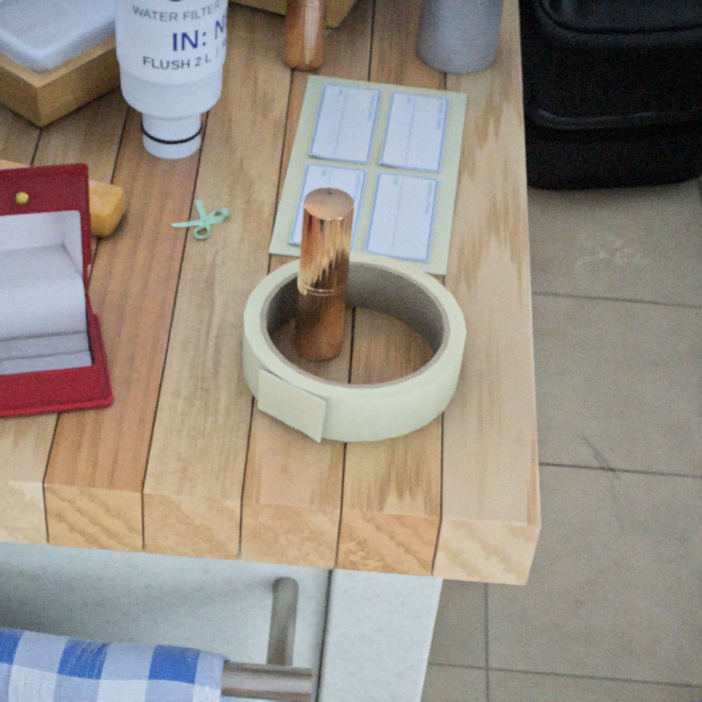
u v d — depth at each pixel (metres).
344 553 0.682
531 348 0.730
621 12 2.120
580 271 2.171
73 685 0.715
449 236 0.777
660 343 2.085
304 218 0.667
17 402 0.684
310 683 0.720
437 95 0.852
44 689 0.716
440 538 0.671
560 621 1.783
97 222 0.758
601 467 1.938
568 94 2.154
